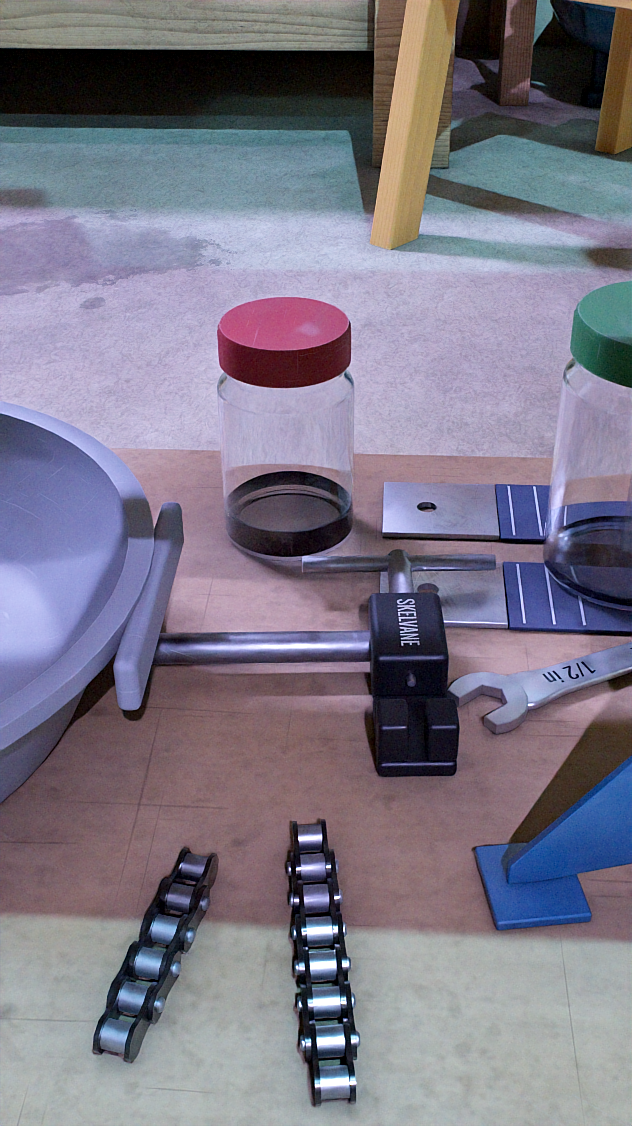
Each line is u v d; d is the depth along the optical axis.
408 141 1.245
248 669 0.506
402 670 0.476
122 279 1.249
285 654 0.492
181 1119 0.349
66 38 1.496
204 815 0.441
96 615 0.473
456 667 0.505
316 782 0.454
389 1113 0.350
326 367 0.520
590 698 0.489
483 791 0.449
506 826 0.436
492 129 1.641
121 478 0.498
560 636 0.521
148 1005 0.368
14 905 0.410
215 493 0.614
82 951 0.395
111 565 0.485
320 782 0.454
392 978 0.386
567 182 1.470
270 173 1.508
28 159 1.558
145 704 0.489
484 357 1.100
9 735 0.385
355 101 1.754
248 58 1.951
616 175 1.488
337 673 0.503
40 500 0.536
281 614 0.535
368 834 0.433
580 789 0.450
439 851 0.427
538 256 1.287
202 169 1.522
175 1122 0.349
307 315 0.536
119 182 1.486
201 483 0.622
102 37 1.493
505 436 0.986
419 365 1.089
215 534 0.585
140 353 1.113
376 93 1.472
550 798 0.446
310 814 0.441
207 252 1.305
